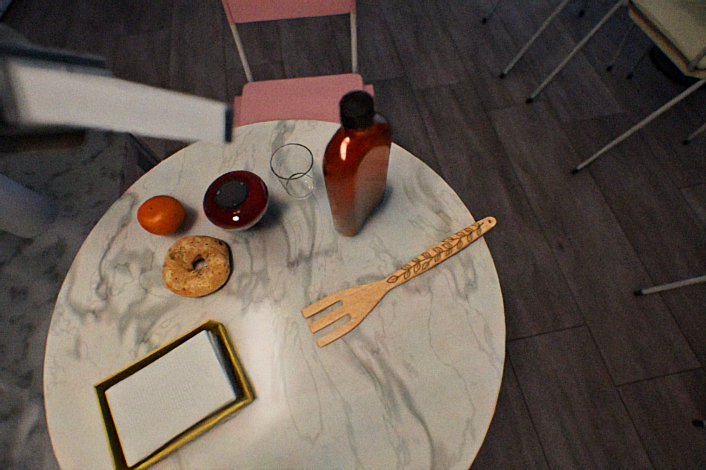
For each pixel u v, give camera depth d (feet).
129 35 5.877
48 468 1.620
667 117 4.651
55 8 6.287
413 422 1.201
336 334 1.305
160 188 1.651
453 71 5.182
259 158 1.697
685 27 3.205
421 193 1.573
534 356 3.508
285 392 1.259
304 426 1.211
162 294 1.434
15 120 0.563
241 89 5.234
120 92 0.554
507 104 4.873
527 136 4.631
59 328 1.395
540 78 5.044
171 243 1.529
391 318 1.350
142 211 1.406
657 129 4.579
